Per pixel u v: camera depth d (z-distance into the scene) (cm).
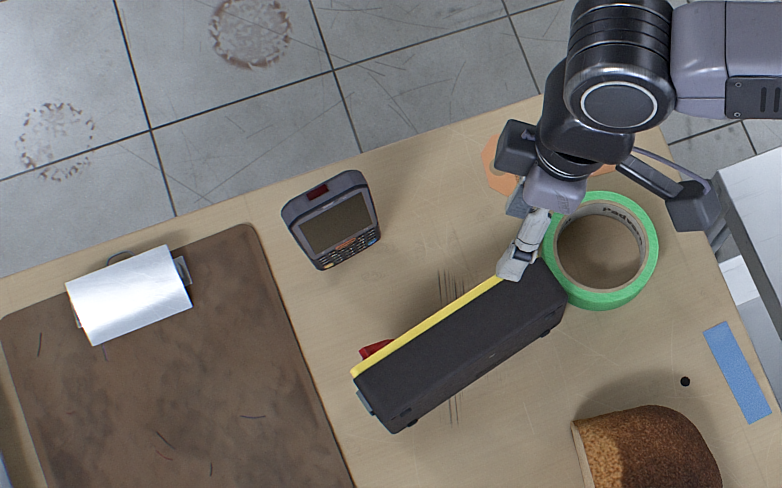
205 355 86.8
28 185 172.3
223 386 86.5
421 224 93.7
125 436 83.9
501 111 97.8
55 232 171.3
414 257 92.8
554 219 92.4
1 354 83.7
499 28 196.4
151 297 86.2
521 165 64.3
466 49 194.1
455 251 93.6
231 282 88.8
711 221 64.9
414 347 80.4
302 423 87.0
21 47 177.9
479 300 82.3
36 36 179.0
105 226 173.3
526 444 90.6
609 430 85.7
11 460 81.8
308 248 83.0
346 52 189.5
